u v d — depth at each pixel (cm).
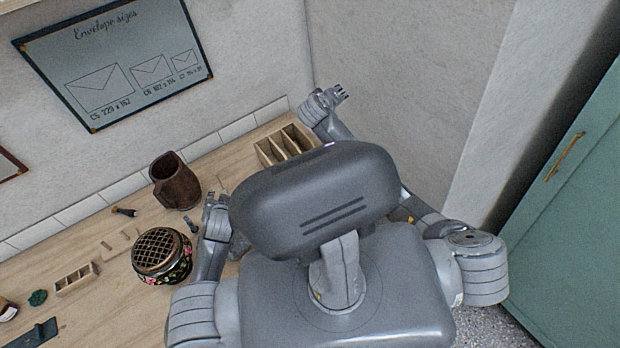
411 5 76.1
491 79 68.8
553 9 64.3
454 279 52.2
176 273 95.1
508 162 112.8
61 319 101.3
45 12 80.8
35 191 107.0
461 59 71.9
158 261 91.7
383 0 82.9
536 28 65.4
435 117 88.1
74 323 100.1
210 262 79.1
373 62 99.1
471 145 85.5
